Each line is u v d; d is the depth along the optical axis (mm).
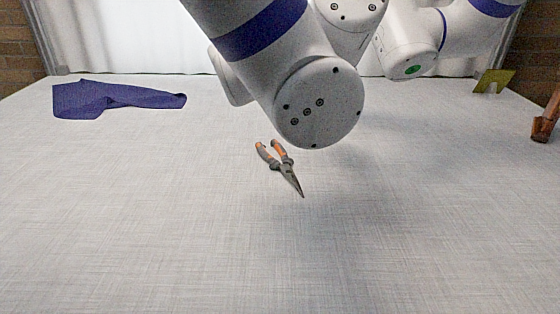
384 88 1258
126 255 542
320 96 302
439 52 622
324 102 307
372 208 651
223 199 670
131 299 472
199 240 572
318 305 467
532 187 717
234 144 868
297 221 616
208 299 474
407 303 471
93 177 731
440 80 1349
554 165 795
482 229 603
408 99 1161
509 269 525
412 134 929
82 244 561
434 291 489
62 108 1052
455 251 557
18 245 558
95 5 1260
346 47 445
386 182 727
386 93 1211
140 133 916
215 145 862
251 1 251
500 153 842
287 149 848
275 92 298
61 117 990
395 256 546
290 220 618
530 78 1485
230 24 262
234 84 429
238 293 483
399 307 466
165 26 1294
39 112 1031
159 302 469
